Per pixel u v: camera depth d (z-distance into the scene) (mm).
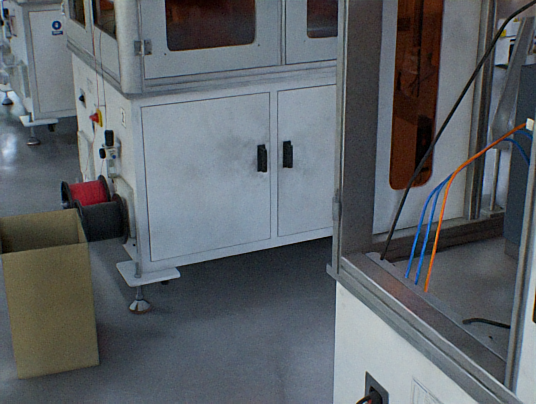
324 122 3339
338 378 1772
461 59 1658
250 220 3346
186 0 2920
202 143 3141
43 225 2951
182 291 3371
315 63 3211
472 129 1725
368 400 1617
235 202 3289
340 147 1557
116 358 2915
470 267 1654
